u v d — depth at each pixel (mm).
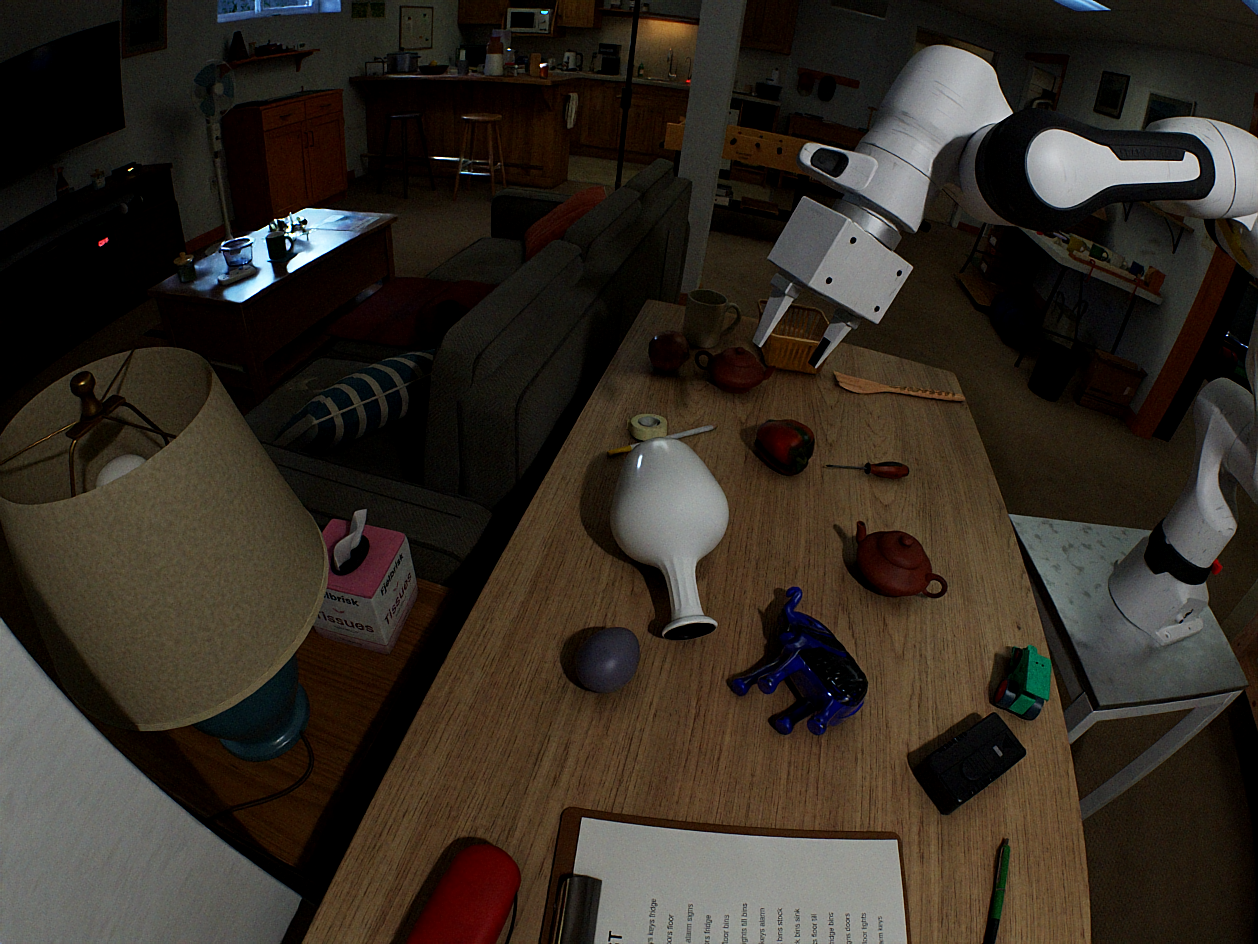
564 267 1191
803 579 741
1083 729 688
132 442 503
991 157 384
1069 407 2901
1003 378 3034
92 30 1687
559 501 805
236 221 3683
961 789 498
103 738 223
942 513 870
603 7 5413
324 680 714
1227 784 1174
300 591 482
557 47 5784
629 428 940
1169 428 2760
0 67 1214
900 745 569
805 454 884
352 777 624
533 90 4345
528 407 941
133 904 230
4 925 116
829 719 534
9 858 142
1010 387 2960
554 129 4521
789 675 580
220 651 403
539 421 1005
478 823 476
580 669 568
